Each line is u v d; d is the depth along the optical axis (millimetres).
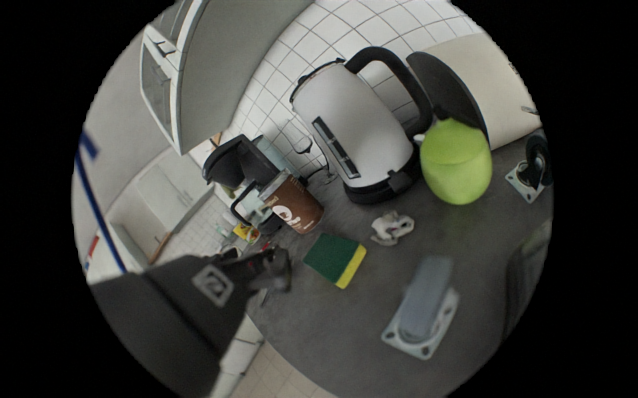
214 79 261
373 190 205
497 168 60
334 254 162
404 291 60
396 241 133
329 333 99
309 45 263
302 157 635
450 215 100
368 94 144
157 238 883
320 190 427
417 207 144
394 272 112
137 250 590
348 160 193
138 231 696
